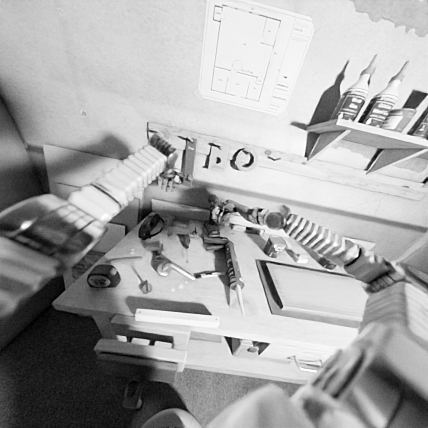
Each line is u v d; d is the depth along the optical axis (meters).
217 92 0.594
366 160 0.694
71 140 0.722
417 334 0.148
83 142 0.724
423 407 0.090
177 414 0.616
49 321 0.971
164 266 0.487
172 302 0.423
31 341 0.872
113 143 0.718
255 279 0.565
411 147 0.542
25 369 0.775
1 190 0.700
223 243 0.687
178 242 0.674
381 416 0.088
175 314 0.368
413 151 0.549
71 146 0.737
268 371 0.823
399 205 0.799
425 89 0.556
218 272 0.551
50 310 1.025
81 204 0.210
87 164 0.750
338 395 0.103
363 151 0.675
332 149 0.678
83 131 0.698
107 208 0.233
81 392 0.745
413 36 0.491
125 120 0.665
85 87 0.611
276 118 0.629
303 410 0.095
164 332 0.364
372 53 0.516
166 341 0.393
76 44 0.546
